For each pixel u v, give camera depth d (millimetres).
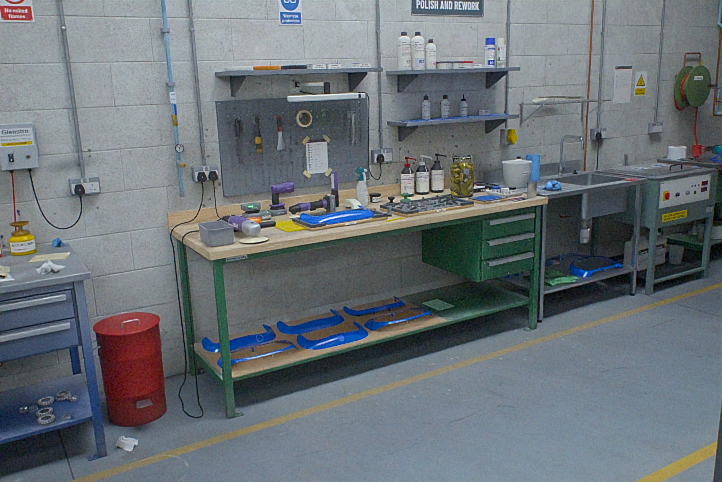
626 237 5920
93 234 3579
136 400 3356
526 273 4968
